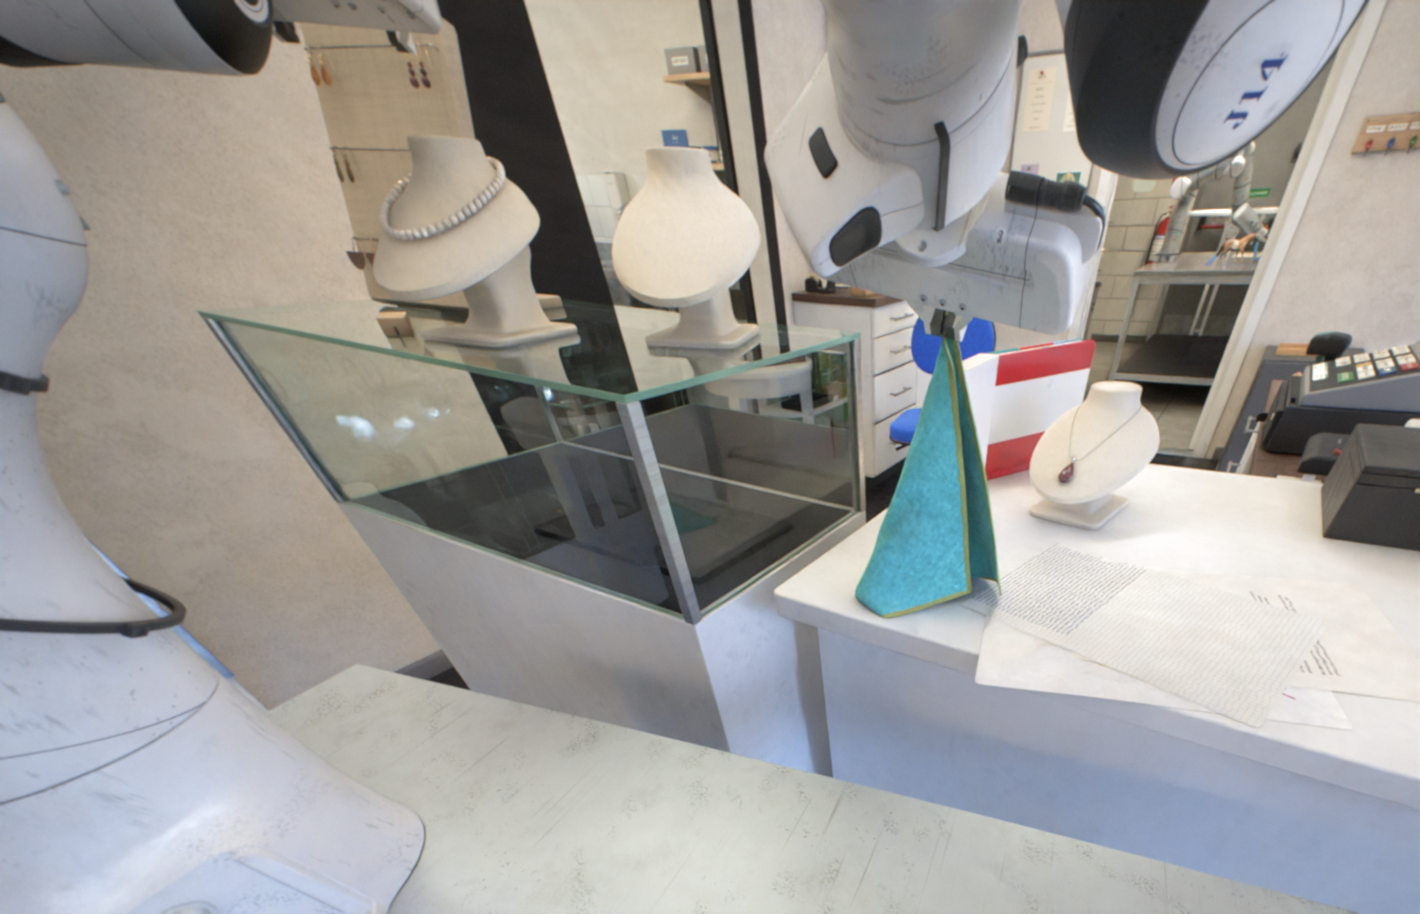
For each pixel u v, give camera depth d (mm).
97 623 241
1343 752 430
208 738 281
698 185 565
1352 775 431
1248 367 3322
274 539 1545
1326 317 3073
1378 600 594
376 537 855
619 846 382
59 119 1139
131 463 1325
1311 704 471
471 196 545
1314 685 488
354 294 1535
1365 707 469
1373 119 2656
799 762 927
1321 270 2987
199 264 1321
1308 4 182
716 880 362
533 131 1763
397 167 695
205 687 284
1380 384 1343
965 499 537
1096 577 636
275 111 1350
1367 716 460
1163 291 5559
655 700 754
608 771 434
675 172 559
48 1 348
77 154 1165
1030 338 3733
